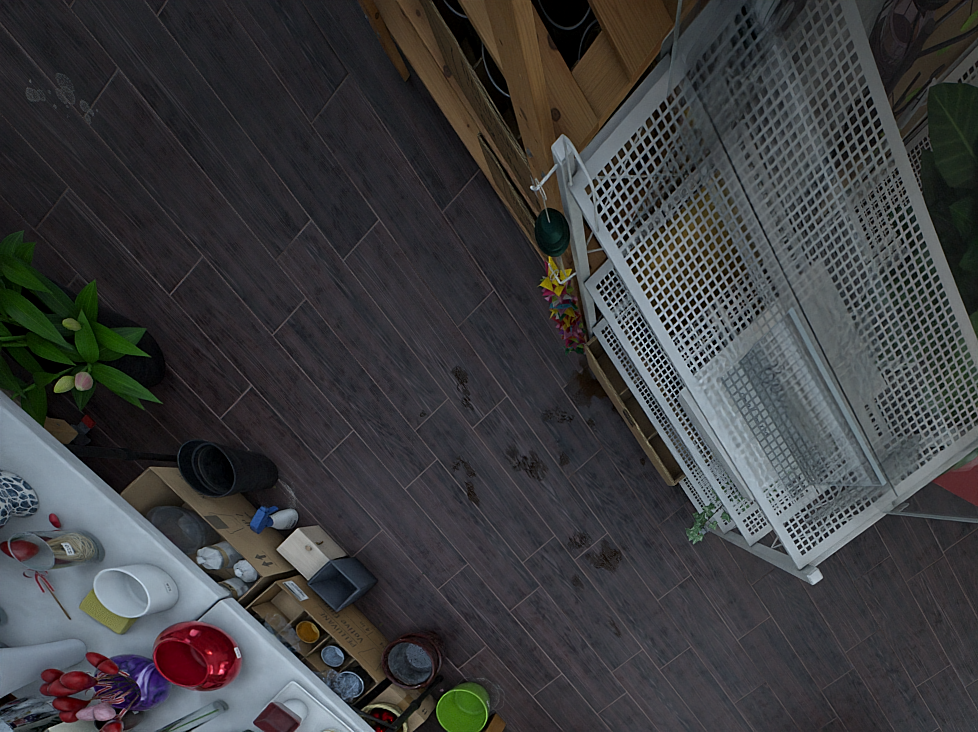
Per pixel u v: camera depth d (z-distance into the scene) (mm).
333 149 1725
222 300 1852
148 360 1842
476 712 2400
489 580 2199
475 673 2343
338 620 2065
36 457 1351
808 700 2432
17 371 1920
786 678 2390
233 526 1909
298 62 1663
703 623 2289
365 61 1662
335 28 1641
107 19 1641
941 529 2176
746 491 1217
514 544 2151
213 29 1643
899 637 2335
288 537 1985
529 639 2294
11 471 1361
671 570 2204
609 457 2047
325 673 2056
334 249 1809
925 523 2165
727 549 2182
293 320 1873
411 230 1793
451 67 1198
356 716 1650
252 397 1951
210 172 1743
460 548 2151
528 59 668
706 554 2185
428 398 1961
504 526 2125
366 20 1636
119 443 1997
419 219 1784
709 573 2213
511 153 1176
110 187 1756
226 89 1682
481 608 2240
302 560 2015
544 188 975
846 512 2141
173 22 1640
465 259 1821
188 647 1509
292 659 1569
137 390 1613
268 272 1827
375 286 1842
